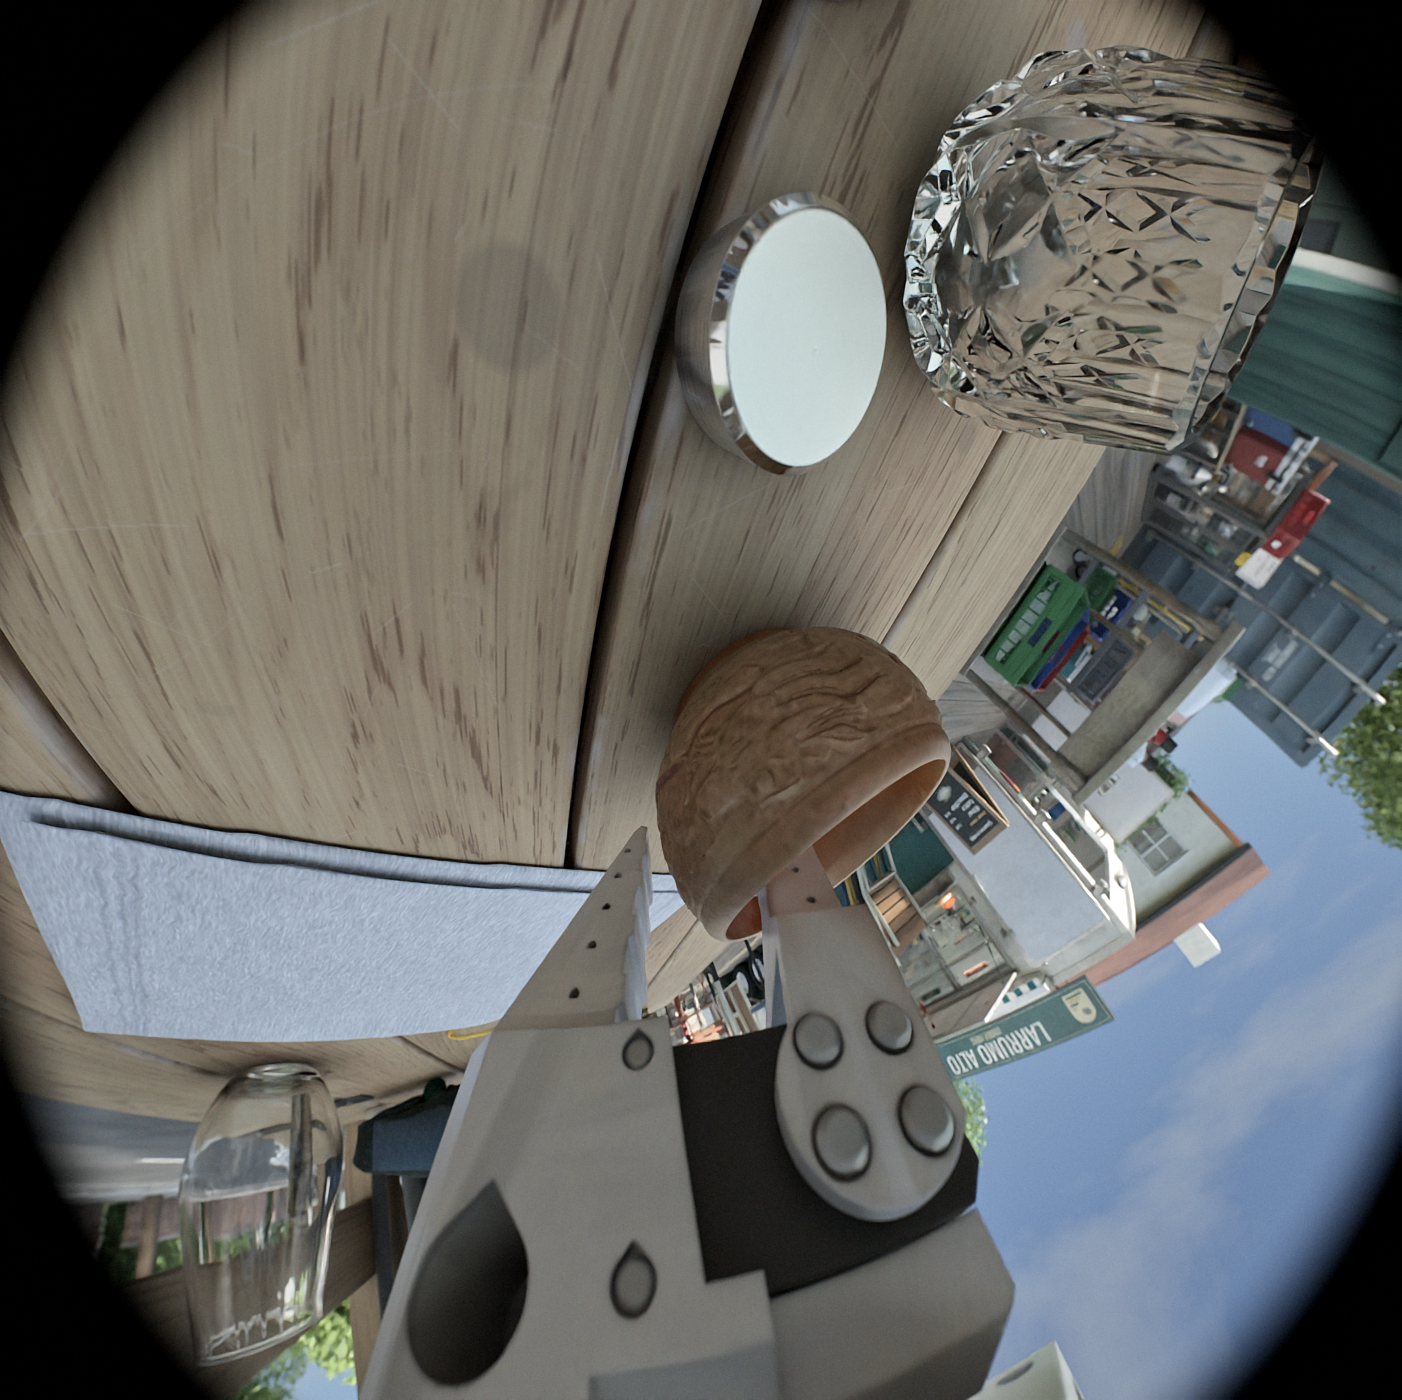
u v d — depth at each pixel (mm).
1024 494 119
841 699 62
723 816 64
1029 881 2625
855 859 117
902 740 61
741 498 72
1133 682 870
